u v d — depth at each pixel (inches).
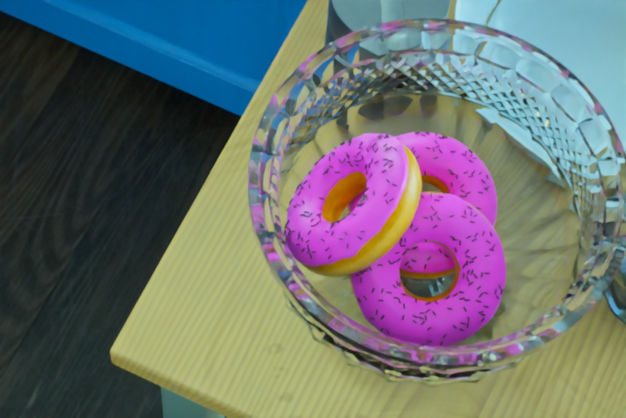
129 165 81.68
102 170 81.46
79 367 76.77
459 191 43.62
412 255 42.87
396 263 41.80
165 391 50.09
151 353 46.00
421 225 41.56
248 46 74.25
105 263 79.22
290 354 46.23
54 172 81.26
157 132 82.60
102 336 77.53
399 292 41.81
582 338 46.97
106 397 76.19
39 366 76.68
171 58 77.76
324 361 46.19
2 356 76.79
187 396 46.12
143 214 80.51
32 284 78.51
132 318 46.44
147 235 80.02
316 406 45.58
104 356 77.09
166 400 50.84
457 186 43.68
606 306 47.46
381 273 41.61
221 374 45.84
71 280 78.72
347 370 46.11
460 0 48.53
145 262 79.37
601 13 51.54
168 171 81.65
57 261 79.12
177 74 78.87
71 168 81.41
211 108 83.41
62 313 77.93
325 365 46.14
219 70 77.06
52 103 83.00
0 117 82.46
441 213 41.56
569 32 51.15
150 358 45.93
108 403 76.06
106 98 83.31
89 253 79.41
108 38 78.89
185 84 79.39
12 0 79.99
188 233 47.73
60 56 84.26
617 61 50.77
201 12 73.53
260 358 46.12
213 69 77.15
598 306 47.45
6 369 76.51
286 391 45.73
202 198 48.26
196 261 47.34
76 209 80.42
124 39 78.24
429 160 43.82
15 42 84.48
